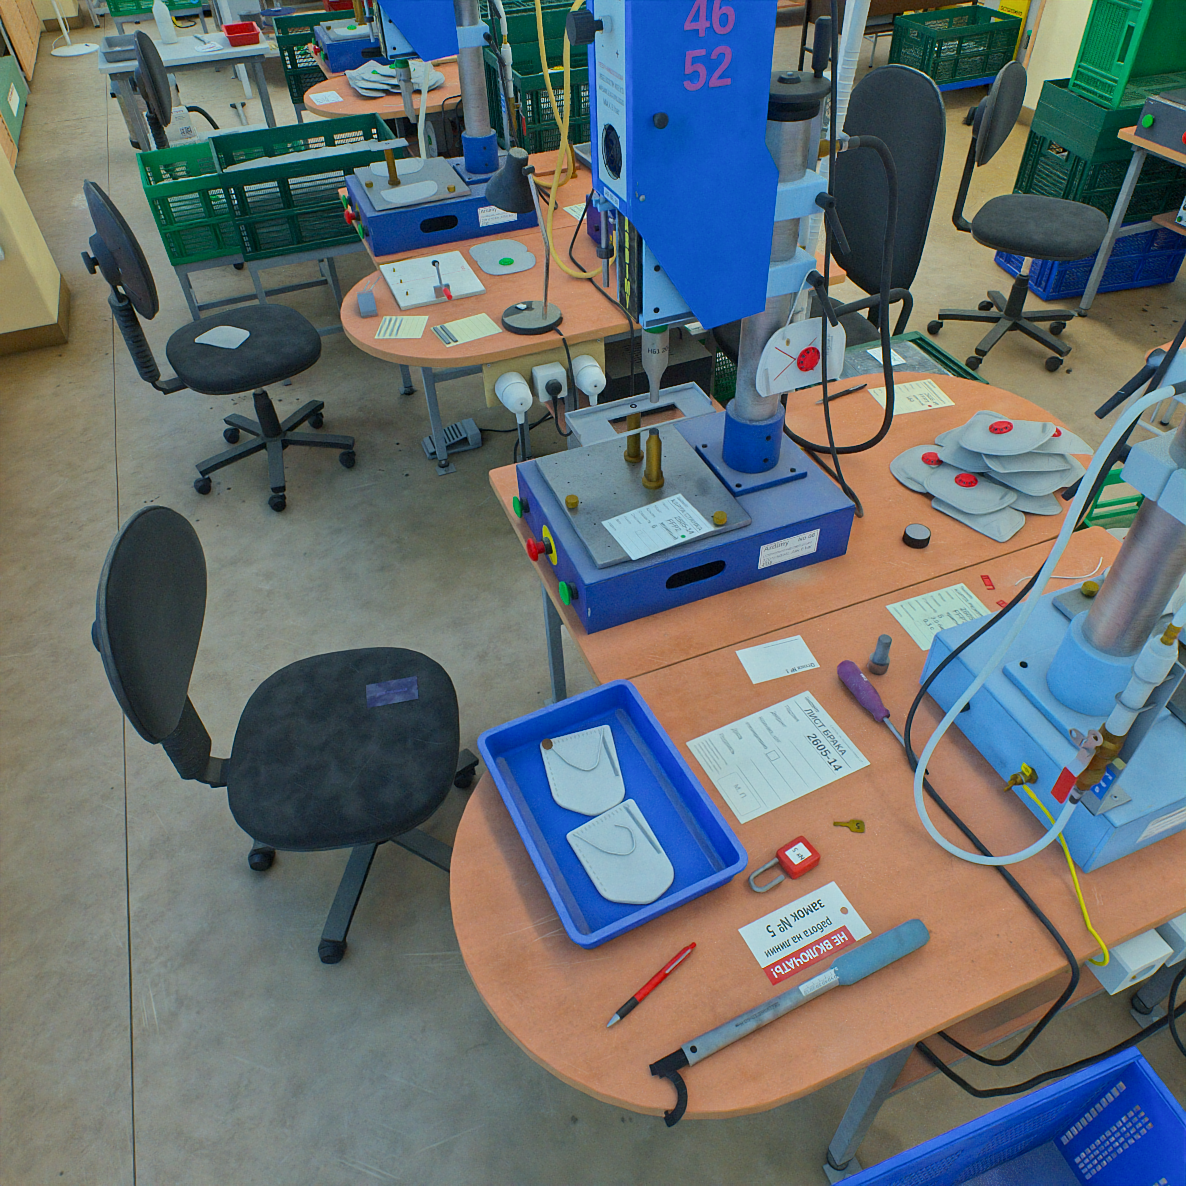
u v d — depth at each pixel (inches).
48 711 92.05
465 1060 66.88
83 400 135.02
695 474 60.98
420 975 71.52
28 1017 70.07
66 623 101.12
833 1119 63.37
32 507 116.58
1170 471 36.77
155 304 95.45
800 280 51.95
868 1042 39.44
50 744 89.02
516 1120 63.91
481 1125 63.75
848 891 44.49
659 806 48.09
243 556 108.43
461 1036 68.11
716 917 43.74
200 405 133.05
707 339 118.36
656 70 40.72
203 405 133.03
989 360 135.57
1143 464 37.71
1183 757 44.38
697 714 52.63
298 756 66.74
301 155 128.67
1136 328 141.11
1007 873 44.59
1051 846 45.91
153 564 56.91
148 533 57.25
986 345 131.27
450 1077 66.07
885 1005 40.54
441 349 84.15
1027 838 46.27
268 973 71.99
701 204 45.75
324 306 154.62
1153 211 141.44
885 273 56.36
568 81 83.99
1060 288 146.82
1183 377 34.92
